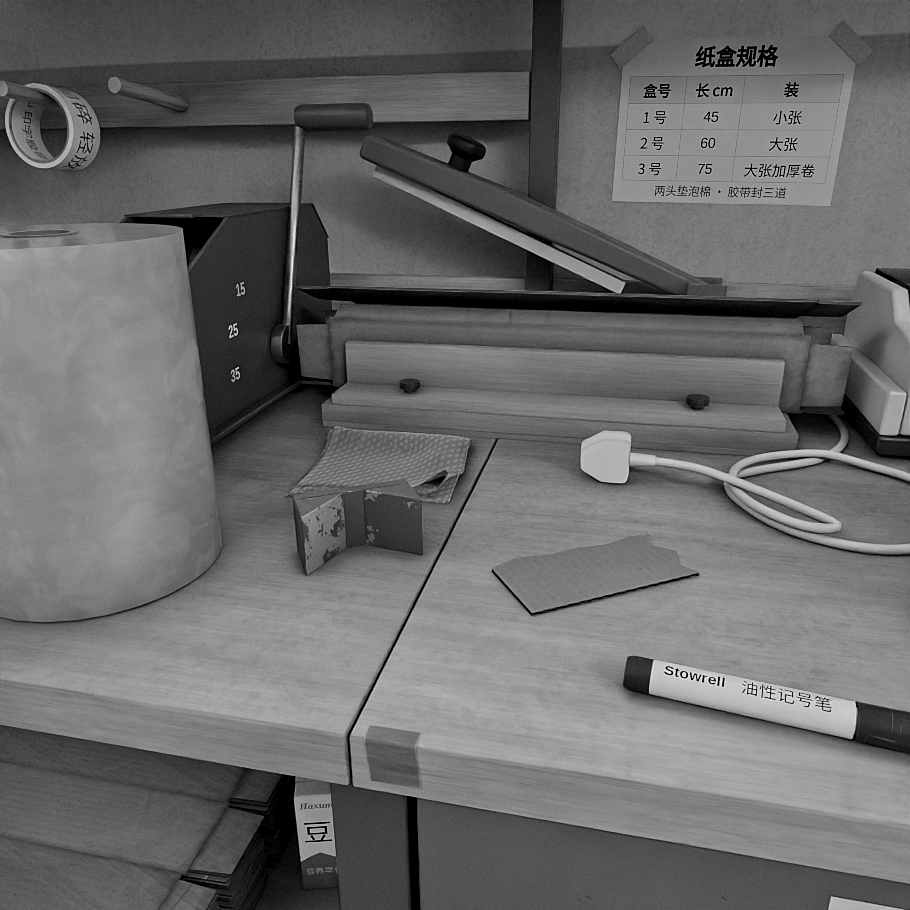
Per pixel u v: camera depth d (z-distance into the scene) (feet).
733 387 2.213
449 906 1.272
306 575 1.548
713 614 1.405
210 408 2.209
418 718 1.152
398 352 2.406
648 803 1.040
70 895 1.923
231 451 2.202
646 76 2.808
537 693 1.203
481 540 1.682
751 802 1.003
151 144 3.327
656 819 1.046
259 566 1.584
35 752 2.387
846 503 1.842
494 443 2.257
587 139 2.931
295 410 2.552
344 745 1.129
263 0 3.016
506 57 2.894
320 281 2.921
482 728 1.131
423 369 2.408
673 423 2.157
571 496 1.893
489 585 1.506
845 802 0.997
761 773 1.045
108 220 3.499
